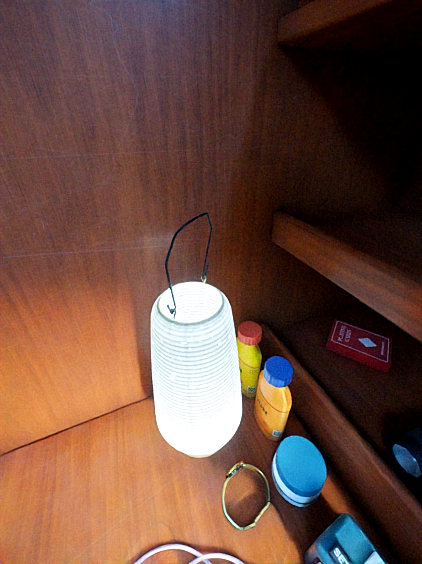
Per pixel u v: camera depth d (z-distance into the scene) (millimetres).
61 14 169
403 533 243
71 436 361
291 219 298
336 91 275
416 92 319
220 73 223
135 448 346
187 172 255
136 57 195
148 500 299
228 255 330
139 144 225
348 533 226
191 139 240
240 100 240
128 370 363
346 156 326
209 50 211
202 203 278
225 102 236
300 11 197
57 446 350
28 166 202
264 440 352
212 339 223
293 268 396
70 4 168
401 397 351
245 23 212
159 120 222
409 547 240
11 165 197
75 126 201
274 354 407
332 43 224
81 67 185
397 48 246
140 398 406
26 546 269
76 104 194
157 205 259
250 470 322
